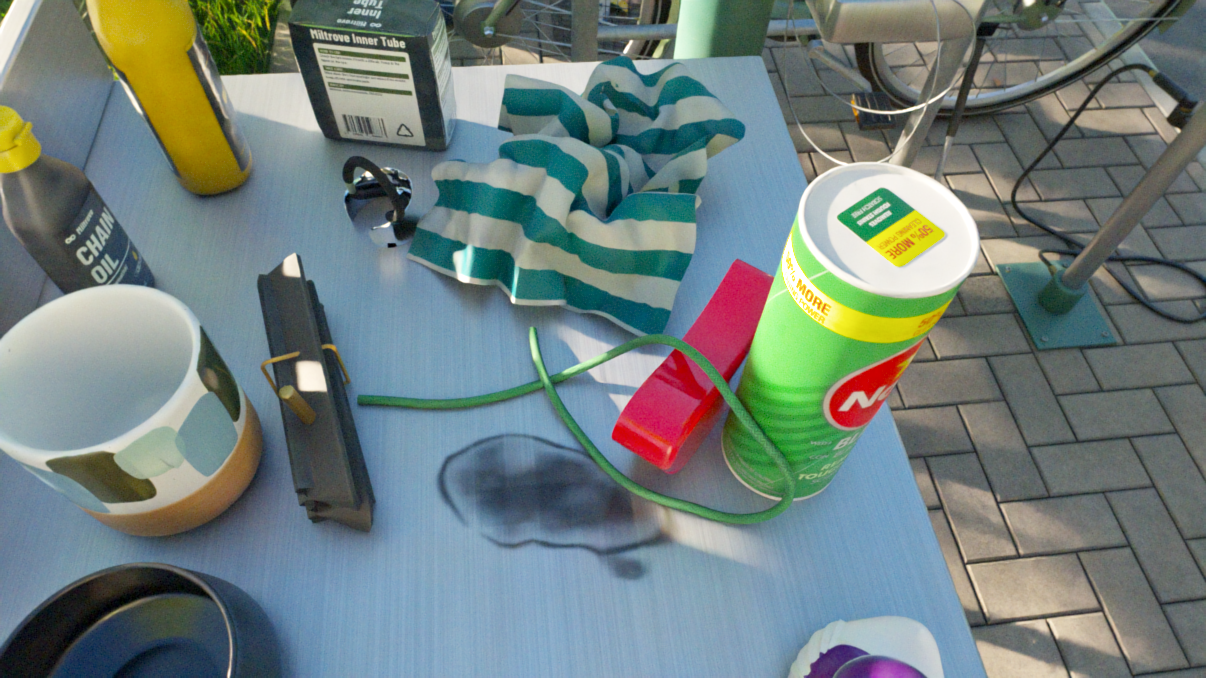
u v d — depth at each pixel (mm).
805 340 312
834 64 1624
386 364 456
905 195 301
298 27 483
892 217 294
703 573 397
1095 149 1900
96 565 385
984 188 1806
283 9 1896
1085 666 1224
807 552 405
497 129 571
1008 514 1360
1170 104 2008
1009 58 2086
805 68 2022
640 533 407
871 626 356
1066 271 1549
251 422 393
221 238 503
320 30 482
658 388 380
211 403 348
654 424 368
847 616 388
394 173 504
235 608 332
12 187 377
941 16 733
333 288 485
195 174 502
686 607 387
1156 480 1410
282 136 557
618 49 2031
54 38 506
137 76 441
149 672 351
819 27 748
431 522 405
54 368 365
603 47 2009
